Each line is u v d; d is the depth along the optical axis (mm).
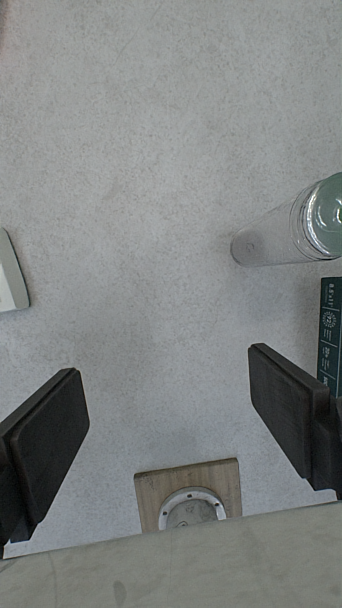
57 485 64
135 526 377
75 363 328
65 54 270
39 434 59
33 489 54
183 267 318
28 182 288
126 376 336
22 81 271
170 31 275
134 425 349
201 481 361
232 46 282
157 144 292
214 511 352
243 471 376
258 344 88
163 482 356
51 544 370
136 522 376
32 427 56
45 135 282
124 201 300
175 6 271
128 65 277
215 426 360
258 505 388
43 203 293
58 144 284
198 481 361
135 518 374
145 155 293
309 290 337
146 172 296
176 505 353
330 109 301
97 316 320
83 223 300
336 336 310
